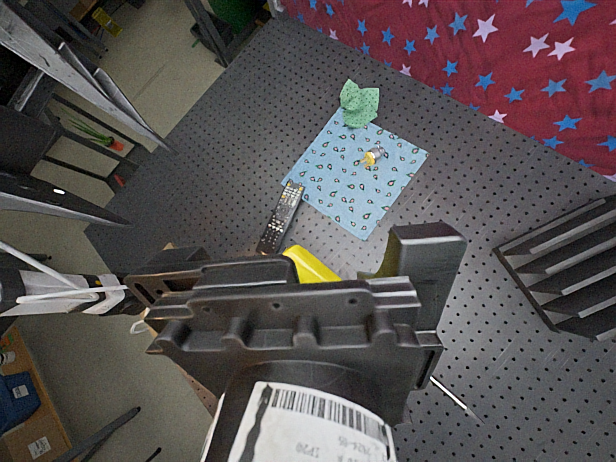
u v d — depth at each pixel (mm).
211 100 643
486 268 420
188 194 596
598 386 355
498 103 437
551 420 359
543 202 421
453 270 63
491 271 417
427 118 500
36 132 130
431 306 74
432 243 58
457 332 410
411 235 60
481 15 349
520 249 362
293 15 629
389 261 72
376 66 552
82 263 1758
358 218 488
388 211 478
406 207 472
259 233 531
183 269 62
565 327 348
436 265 62
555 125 399
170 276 62
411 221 464
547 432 357
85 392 1532
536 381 373
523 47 344
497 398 379
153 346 57
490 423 375
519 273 391
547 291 345
